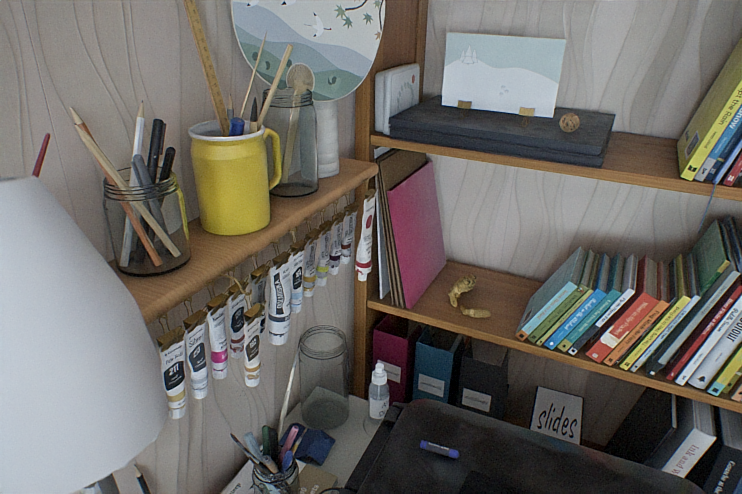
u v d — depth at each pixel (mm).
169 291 534
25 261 227
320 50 749
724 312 868
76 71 507
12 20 446
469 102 968
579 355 1014
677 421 1058
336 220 796
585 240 1200
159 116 607
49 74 484
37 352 221
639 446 1113
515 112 940
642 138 1025
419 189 1170
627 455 1161
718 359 899
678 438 1016
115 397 244
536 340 1054
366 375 1277
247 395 903
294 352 1022
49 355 224
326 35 750
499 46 908
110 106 548
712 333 884
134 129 580
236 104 721
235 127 597
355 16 773
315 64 749
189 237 644
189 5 594
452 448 794
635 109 1053
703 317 877
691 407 1020
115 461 245
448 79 969
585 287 953
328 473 874
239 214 638
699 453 979
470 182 1265
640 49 1009
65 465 229
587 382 1341
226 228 644
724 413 1028
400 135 971
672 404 1041
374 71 970
